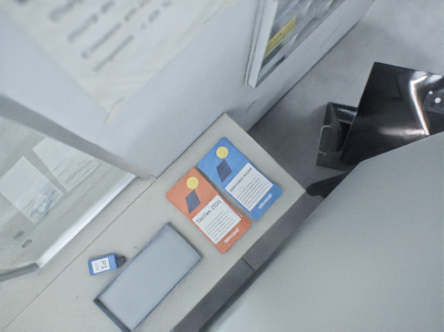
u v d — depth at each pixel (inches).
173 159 40.51
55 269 39.93
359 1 57.61
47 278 39.83
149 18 15.26
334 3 39.16
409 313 15.23
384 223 25.20
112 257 39.25
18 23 10.33
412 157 32.04
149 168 35.20
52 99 14.45
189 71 23.66
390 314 16.25
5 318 39.37
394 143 58.26
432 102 54.69
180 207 40.15
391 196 28.41
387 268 19.80
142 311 39.39
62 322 39.37
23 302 39.55
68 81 14.36
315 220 42.93
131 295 39.56
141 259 39.95
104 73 15.84
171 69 21.19
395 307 16.36
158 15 15.62
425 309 14.62
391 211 25.92
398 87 54.30
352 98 79.43
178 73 22.48
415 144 34.53
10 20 10.12
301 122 78.79
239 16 23.06
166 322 39.44
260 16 25.04
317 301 23.82
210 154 40.78
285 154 78.05
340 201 40.47
